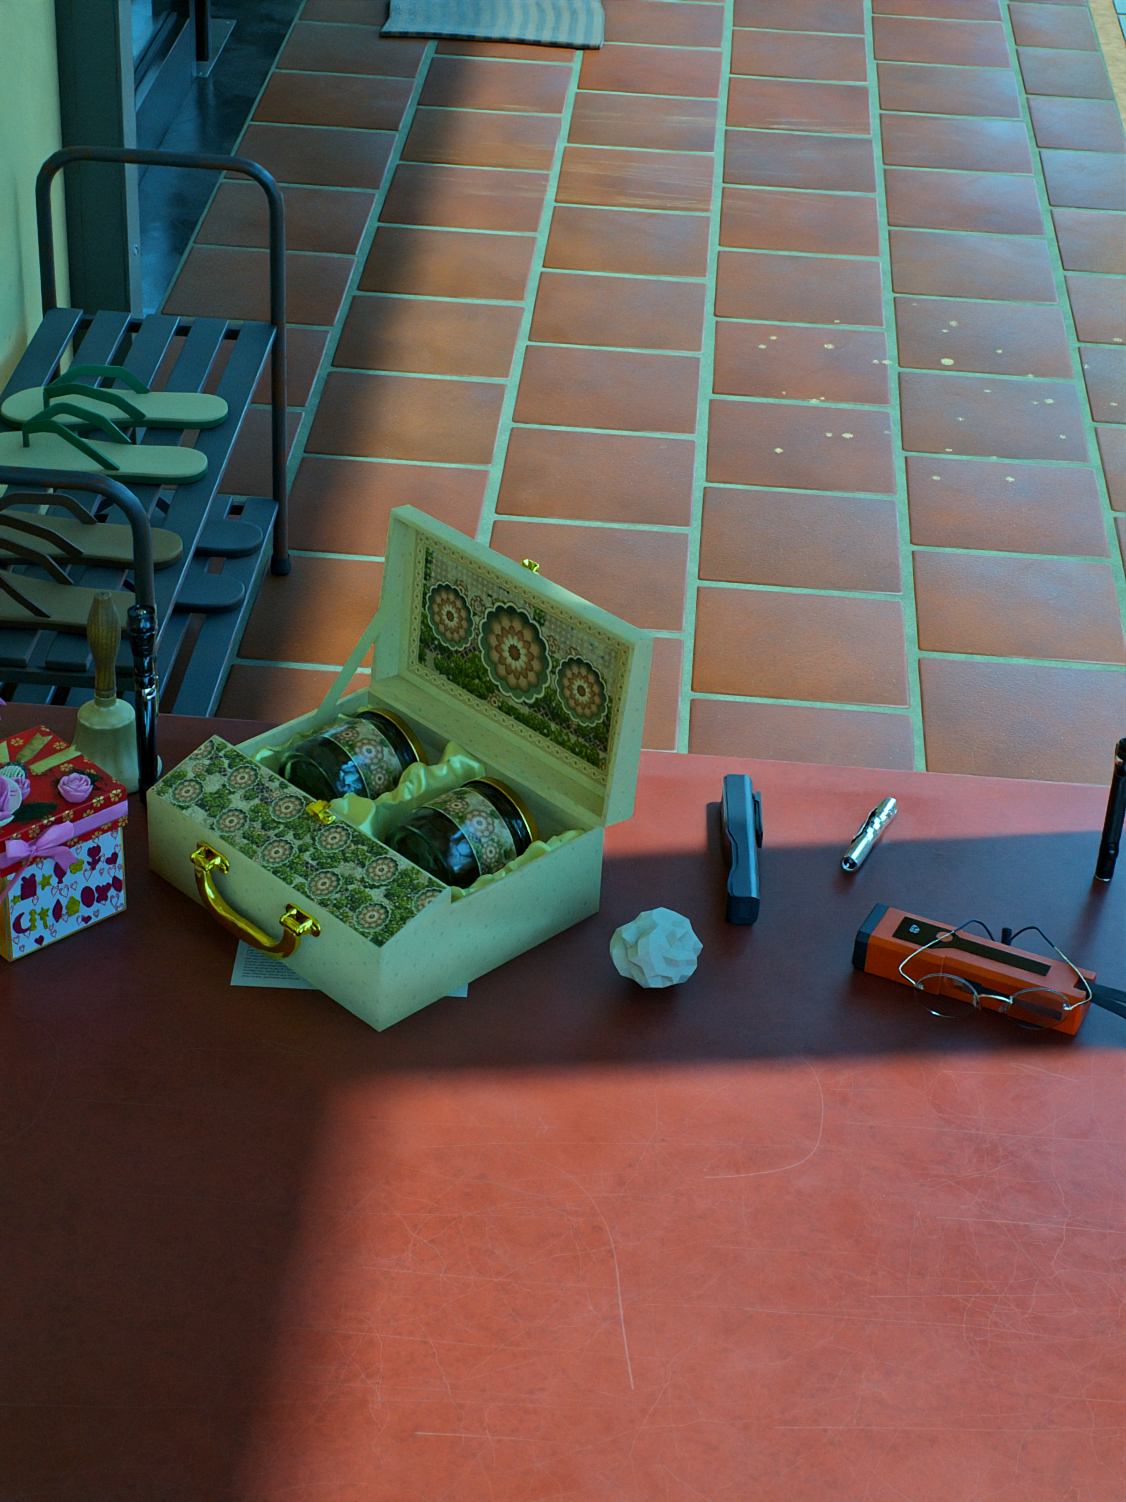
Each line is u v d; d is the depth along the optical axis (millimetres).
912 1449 1642
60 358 3149
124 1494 1586
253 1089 1888
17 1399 1643
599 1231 1787
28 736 2042
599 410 3837
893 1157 1860
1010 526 3608
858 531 3576
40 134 3255
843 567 3494
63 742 2037
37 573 2724
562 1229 1787
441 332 4028
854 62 5099
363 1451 1621
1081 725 3206
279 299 3216
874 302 4190
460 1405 1655
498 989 1993
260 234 4299
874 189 4577
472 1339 1701
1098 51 5221
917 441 3803
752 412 3854
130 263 3454
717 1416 1657
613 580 3440
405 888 1942
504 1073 1915
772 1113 1892
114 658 2147
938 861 2153
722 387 3917
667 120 4801
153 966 1997
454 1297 1731
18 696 2964
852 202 4524
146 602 2539
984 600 3441
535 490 3630
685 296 4177
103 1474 1598
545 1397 1664
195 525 2820
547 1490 1603
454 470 3667
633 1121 1879
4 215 3116
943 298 4220
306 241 4285
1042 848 2174
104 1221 1773
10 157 3123
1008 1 5449
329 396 3835
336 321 4047
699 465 3716
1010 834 2189
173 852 2062
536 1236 1780
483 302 4128
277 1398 1653
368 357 3946
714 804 2205
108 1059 1908
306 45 5038
